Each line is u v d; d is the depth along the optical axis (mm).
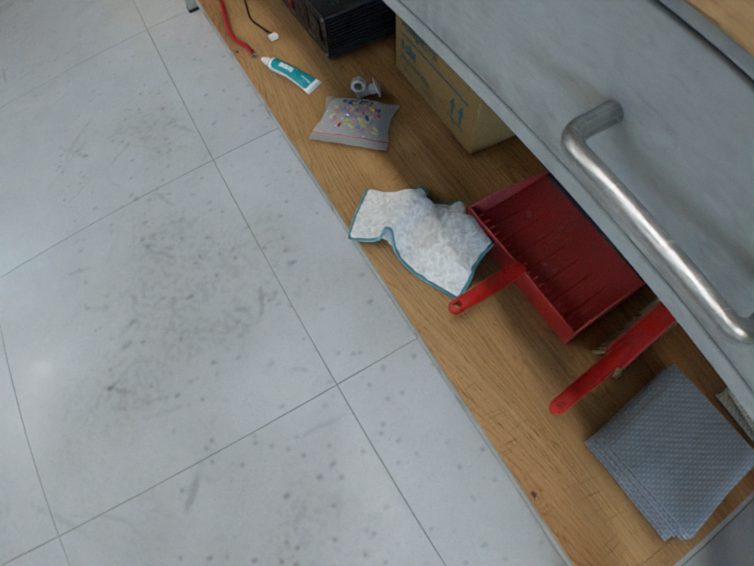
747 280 174
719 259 183
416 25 310
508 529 789
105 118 1211
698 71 152
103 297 993
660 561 582
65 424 881
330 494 824
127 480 837
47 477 837
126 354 939
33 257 1043
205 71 1263
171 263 1022
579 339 719
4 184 1139
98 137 1184
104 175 1130
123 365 930
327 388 903
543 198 818
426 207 796
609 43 181
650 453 580
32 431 874
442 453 848
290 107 926
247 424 878
